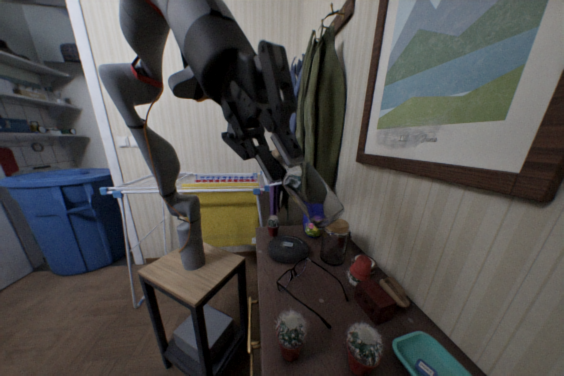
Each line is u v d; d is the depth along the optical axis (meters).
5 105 1.692
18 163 1.783
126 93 0.411
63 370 0.914
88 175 1.504
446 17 0.351
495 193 0.296
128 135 1.375
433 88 0.382
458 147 0.338
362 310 0.426
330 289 0.485
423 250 0.427
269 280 0.511
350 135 0.732
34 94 1.741
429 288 0.414
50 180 1.295
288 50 1.367
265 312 0.415
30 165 1.883
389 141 0.510
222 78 0.193
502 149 0.278
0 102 1.657
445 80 0.358
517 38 0.258
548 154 0.228
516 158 0.263
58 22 2.184
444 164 0.356
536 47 0.240
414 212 0.449
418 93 0.417
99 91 1.252
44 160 2.014
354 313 0.418
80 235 1.474
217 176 1.406
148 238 1.651
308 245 0.687
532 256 0.257
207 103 1.392
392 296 0.438
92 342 1.046
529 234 0.259
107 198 1.581
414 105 0.428
